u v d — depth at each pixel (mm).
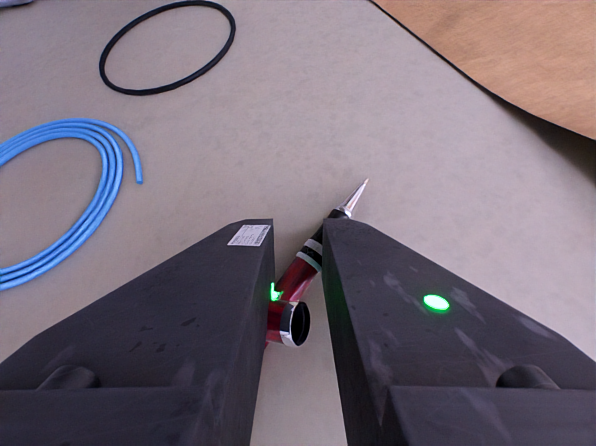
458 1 167
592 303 91
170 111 166
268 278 81
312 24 182
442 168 121
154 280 58
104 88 187
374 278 58
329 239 78
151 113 168
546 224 104
